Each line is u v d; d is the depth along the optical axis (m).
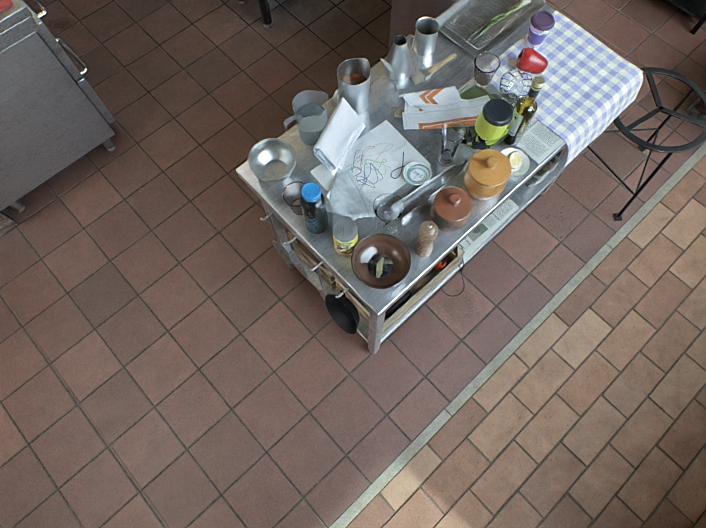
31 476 2.125
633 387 2.248
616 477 2.115
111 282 2.435
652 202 2.581
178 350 2.315
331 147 1.560
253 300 2.400
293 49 2.952
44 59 2.060
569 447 2.158
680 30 2.991
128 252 2.492
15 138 2.216
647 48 2.943
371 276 1.494
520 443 2.164
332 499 2.088
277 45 2.964
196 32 3.002
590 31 2.992
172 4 3.085
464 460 2.140
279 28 3.010
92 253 2.490
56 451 2.161
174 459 2.147
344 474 2.122
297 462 2.140
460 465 2.133
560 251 2.484
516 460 2.140
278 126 2.758
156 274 2.450
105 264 2.472
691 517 2.060
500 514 2.066
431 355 2.302
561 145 1.670
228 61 2.922
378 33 2.994
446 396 2.236
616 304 2.386
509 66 1.785
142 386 2.257
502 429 2.185
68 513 2.074
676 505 2.076
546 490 2.098
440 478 2.115
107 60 2.927
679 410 2.211
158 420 2.204
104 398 2.239
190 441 2.173
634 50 2.939
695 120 2.133
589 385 2.252
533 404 2.223
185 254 2.487
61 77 2.166
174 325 2.360
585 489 2.100
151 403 2.233
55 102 2.229
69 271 2.457
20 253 2.492
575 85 1.750
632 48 2.944
